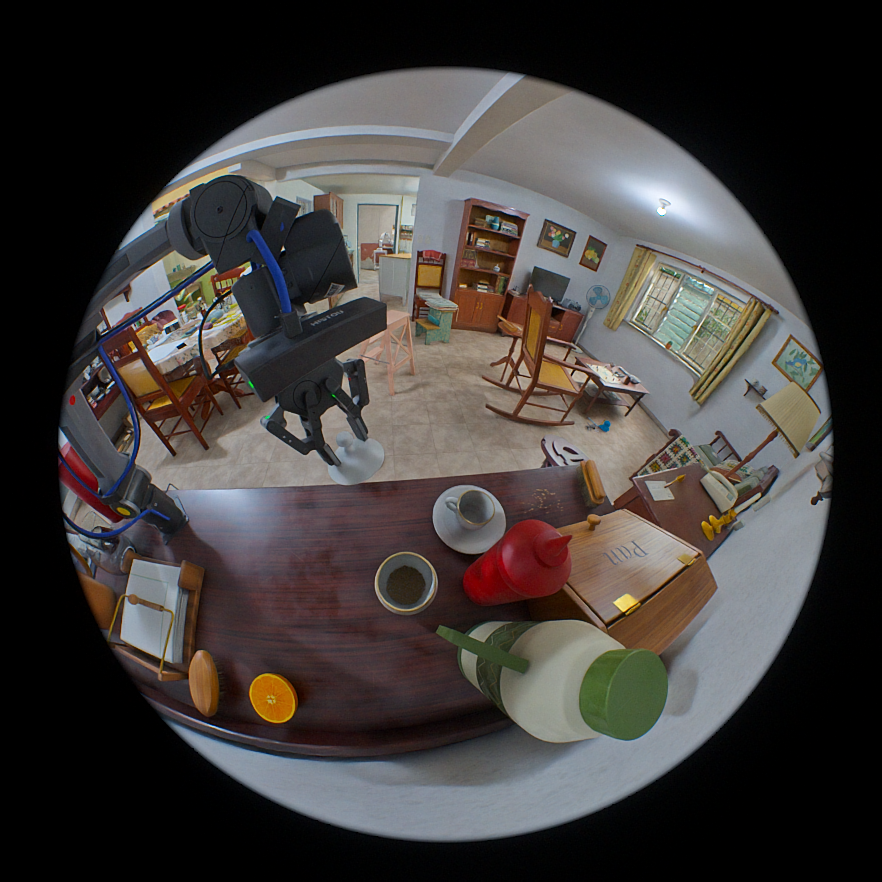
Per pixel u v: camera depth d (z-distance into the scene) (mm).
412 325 3161
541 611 282
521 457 1725
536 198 1998
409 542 372
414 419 1817
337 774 101
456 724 187
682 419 2183
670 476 772
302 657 226
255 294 124
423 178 1724
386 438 1645
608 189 1097
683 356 2055
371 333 173
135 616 130
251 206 75
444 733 168
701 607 184
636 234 1903
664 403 2426
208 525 306
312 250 122
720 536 590
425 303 2536
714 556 507
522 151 970
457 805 66
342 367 231
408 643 271
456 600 321
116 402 1027
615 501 822
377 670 238
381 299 3867
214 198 56
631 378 2062
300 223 105
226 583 258
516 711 101
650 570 242
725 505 649
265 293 128
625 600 204
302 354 129
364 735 165
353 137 793
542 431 1974
